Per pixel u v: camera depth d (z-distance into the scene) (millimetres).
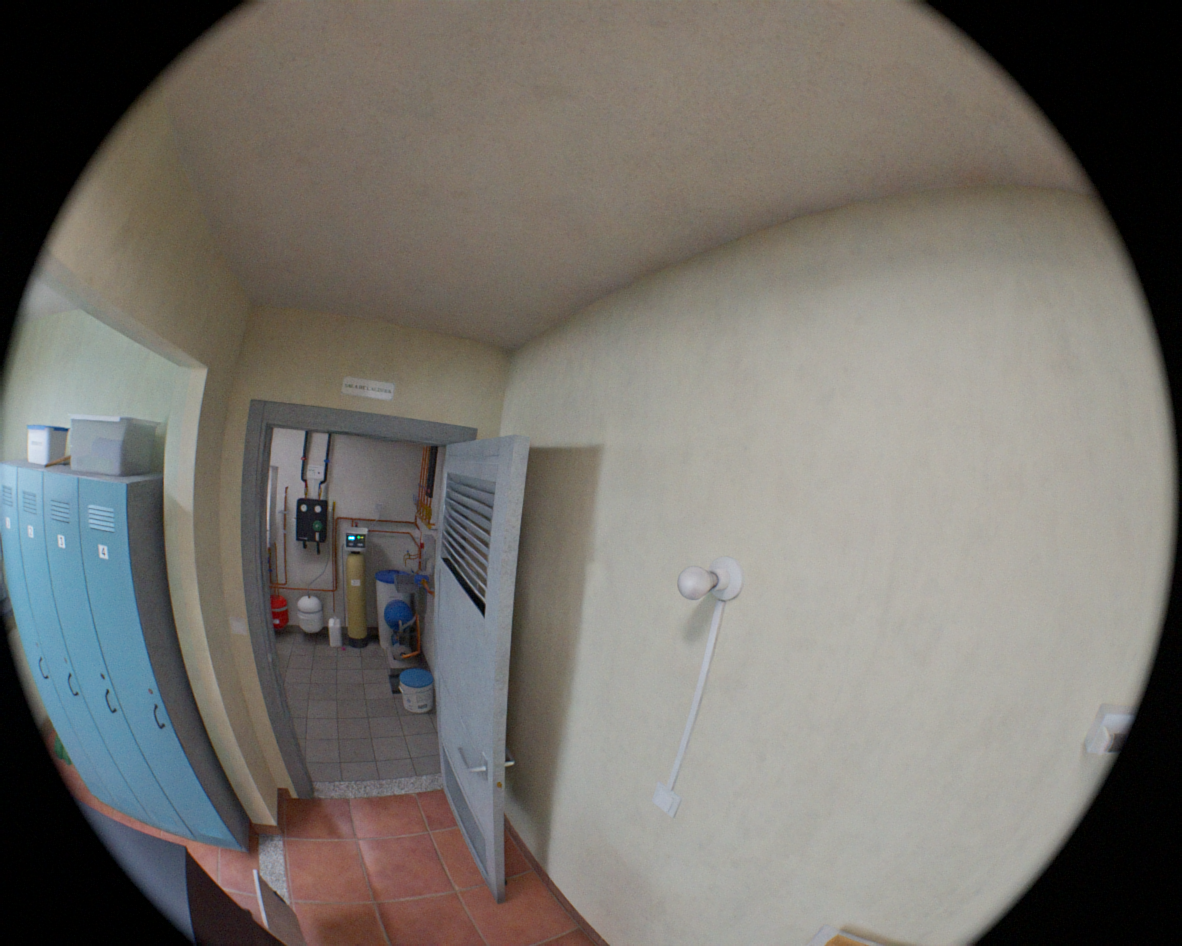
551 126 415
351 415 1328
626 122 394
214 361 790
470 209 663
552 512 1247
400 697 2512
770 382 616
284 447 2828
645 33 202
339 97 254
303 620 2775
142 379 689
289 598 2923
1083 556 130
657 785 716
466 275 991
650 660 813
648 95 327
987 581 276
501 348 1688
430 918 723
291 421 1187
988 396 282
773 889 383
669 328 846
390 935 541
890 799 299
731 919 413
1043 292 152
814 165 376
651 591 837
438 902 834
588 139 445
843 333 488
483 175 547
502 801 897
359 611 3101
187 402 717
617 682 899
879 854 257
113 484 440
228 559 1046
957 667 289
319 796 1225
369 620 3448
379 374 1384
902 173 286
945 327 330
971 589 297
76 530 304
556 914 894
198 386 738
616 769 854
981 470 299
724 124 355
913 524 390
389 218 663
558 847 1049
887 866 229
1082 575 127
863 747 378
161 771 393
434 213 667
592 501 1061
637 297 954
